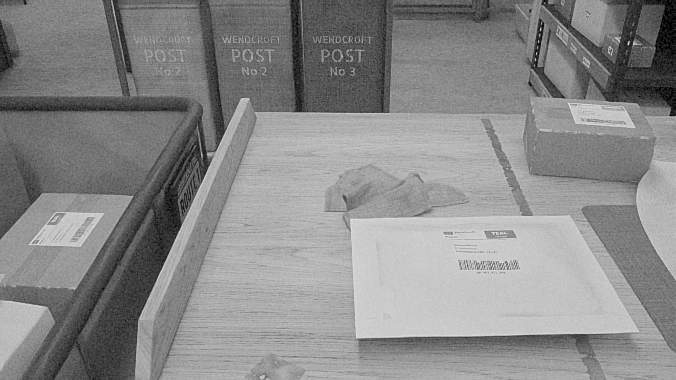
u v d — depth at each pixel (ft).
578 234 2.732
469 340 2.312
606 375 2.150
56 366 2.019
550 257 2.406
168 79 8.254
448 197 3.158
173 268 2.356
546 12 10.757
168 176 3.199
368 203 3.058
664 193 3.201
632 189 3.248
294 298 2.533
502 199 3.178
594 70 8.468
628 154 3.216
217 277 2.658
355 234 2.757
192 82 8.239
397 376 2.165
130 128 4.079
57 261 3.070
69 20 16.666
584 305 2.279
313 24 7.736
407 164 3.520
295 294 2.555
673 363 2.191
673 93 9.327
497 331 2.215
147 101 3.935
